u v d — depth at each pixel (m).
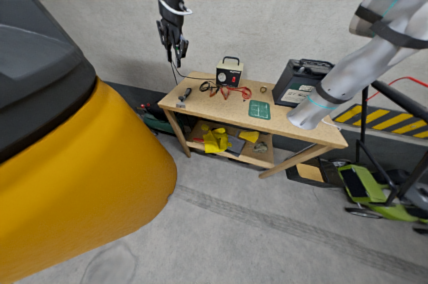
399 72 0.550
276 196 1.042
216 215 0.929
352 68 0.300
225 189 1.064
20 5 0.236
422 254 0.826
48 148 0.242
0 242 0.215
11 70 0.189
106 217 0.425
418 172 0.425
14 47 0.210
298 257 0.790
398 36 0.228
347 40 0.513
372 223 0.937
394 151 0.941
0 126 0.181
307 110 0.438
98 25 0.781
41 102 0.221
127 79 1.150
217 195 1.027
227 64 0.626
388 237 0.882
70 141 0.277
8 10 0.230
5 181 0.202
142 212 0.657
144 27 0.708
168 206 0.957
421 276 0.756
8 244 0.226
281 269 0.751
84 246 0.429
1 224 0.208
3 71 0.183
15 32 0.235
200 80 0.750
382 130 0.803
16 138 0.197
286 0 0.470
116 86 1.301
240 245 0.818
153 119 1.195
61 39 0.294
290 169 1.122
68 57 0.278
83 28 0.831
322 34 0.520
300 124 0.487
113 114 0.401
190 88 0.640
